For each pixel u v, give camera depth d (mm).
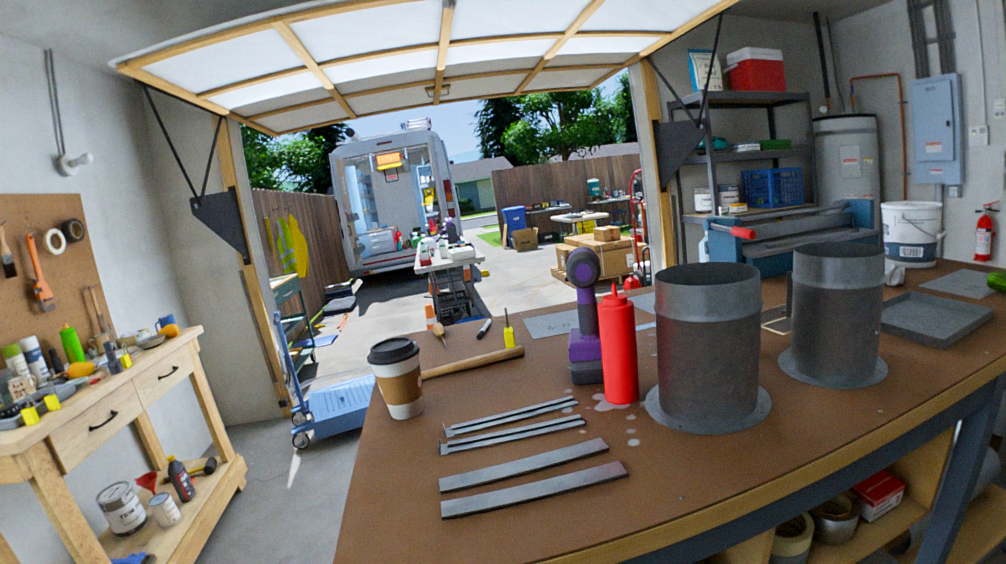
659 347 606
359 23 1592
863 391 538
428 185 6817
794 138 3094
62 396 1039
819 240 1217
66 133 1554
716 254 1300
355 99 2782
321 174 38705
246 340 2718
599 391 722
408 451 627
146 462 1863
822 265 561
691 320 532
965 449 589
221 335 2678
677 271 649
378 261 7435
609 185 10444
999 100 1747
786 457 455
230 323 2674
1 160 1174
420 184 7778
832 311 563
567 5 1740
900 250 1053
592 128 24135
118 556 1263
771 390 609
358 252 6629
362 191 7936
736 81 2714
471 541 431
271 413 2856
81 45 1483
